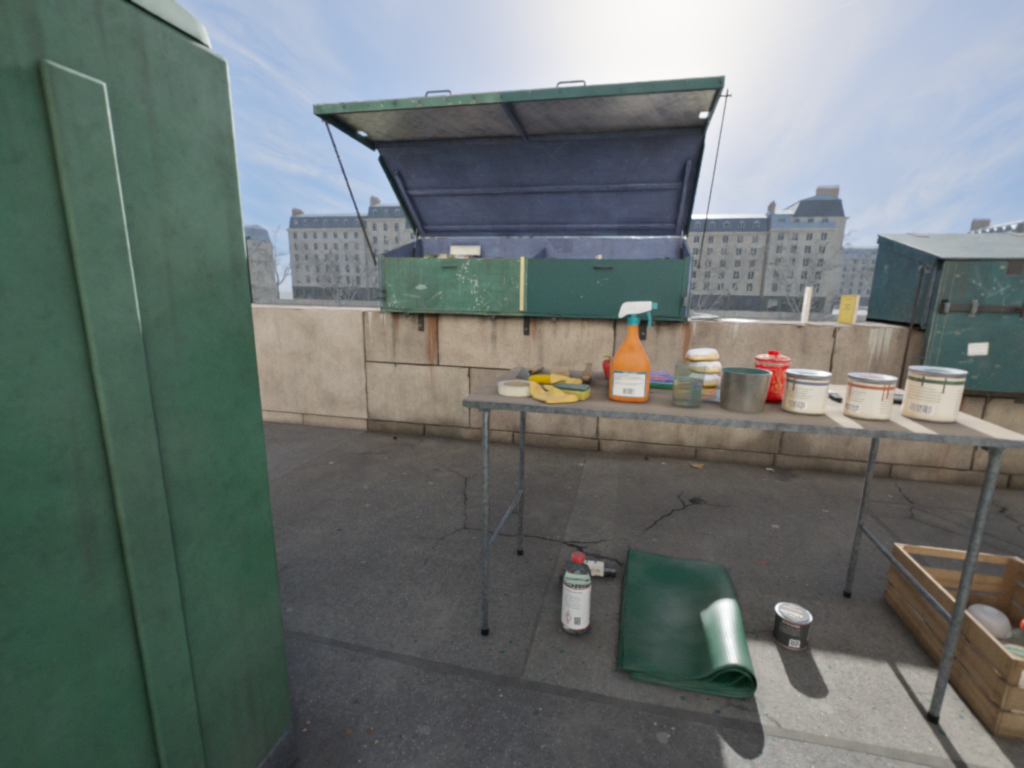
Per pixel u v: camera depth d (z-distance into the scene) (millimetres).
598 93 2200
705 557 1984
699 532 2190
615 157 2940
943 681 1206
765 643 1503
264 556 959
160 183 702
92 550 645
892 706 1281
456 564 1898
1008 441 1048
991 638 1224
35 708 593
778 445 3013
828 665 1418
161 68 692
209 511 824
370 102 2440
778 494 2622
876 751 1153
